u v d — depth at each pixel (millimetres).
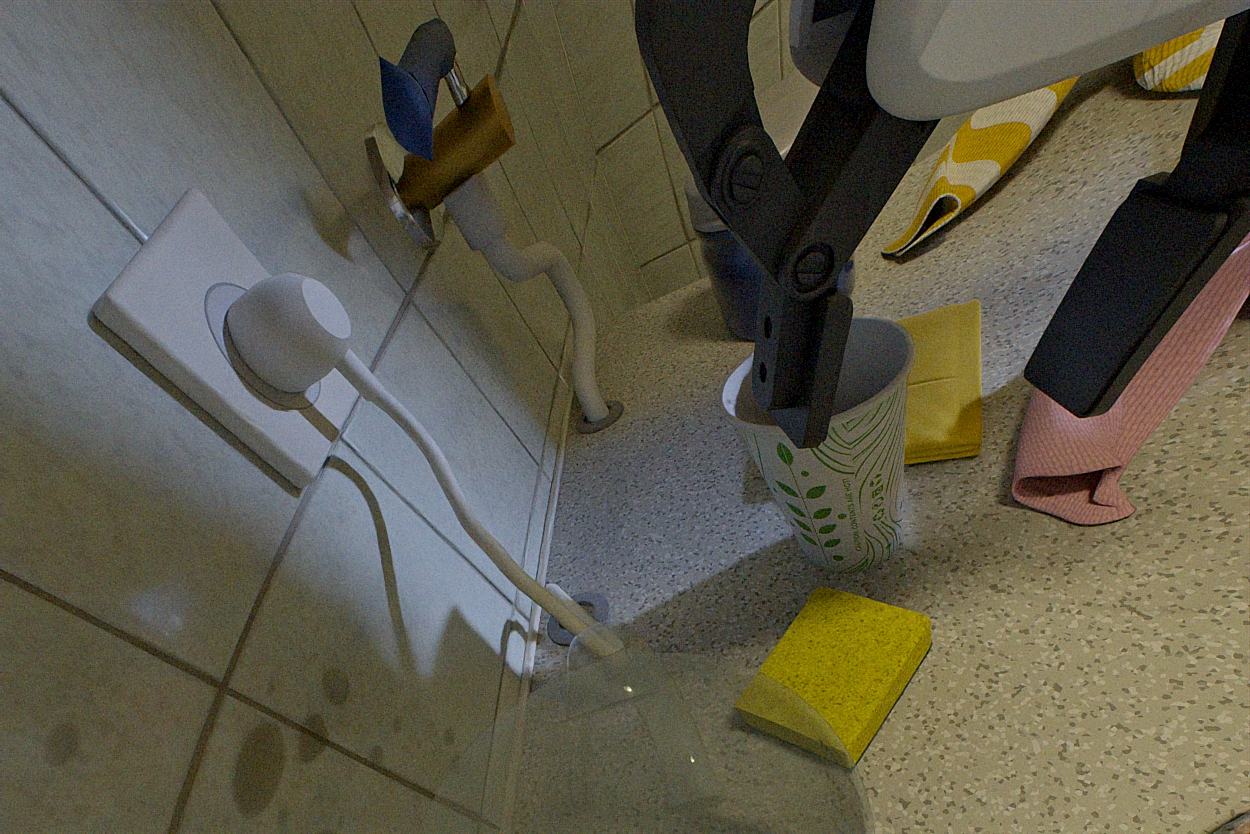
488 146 301
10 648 144
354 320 277
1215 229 119
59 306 164
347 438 266
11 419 150
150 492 181
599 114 717
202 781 190
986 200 377
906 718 262
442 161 307
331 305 200
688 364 455
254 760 209
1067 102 378
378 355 294
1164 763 205
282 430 218
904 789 251
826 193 103
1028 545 265
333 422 243
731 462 381
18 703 144
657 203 792
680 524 377
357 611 263
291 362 203
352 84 303
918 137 98
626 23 660
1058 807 218
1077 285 144
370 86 317
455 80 286
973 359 311
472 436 364
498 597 368
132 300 171
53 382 160
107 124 188
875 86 91
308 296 192
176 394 191
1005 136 356
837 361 130
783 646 279
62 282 166
